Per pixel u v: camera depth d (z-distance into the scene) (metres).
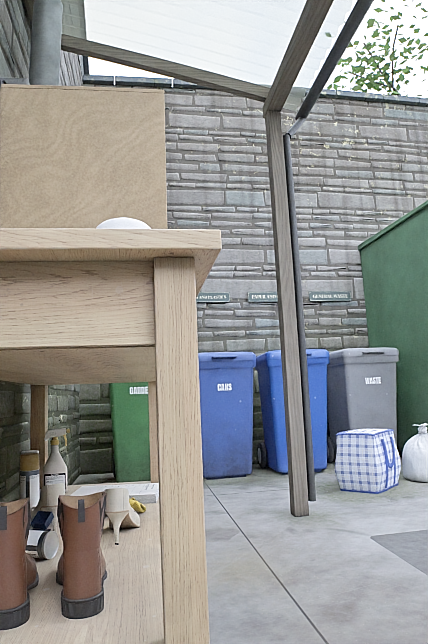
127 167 1.238
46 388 1.949
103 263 0.679
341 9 1.898
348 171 4.401
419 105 4.662
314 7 1.746
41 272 0.663
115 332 0.666
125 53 2.352
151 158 1.253
